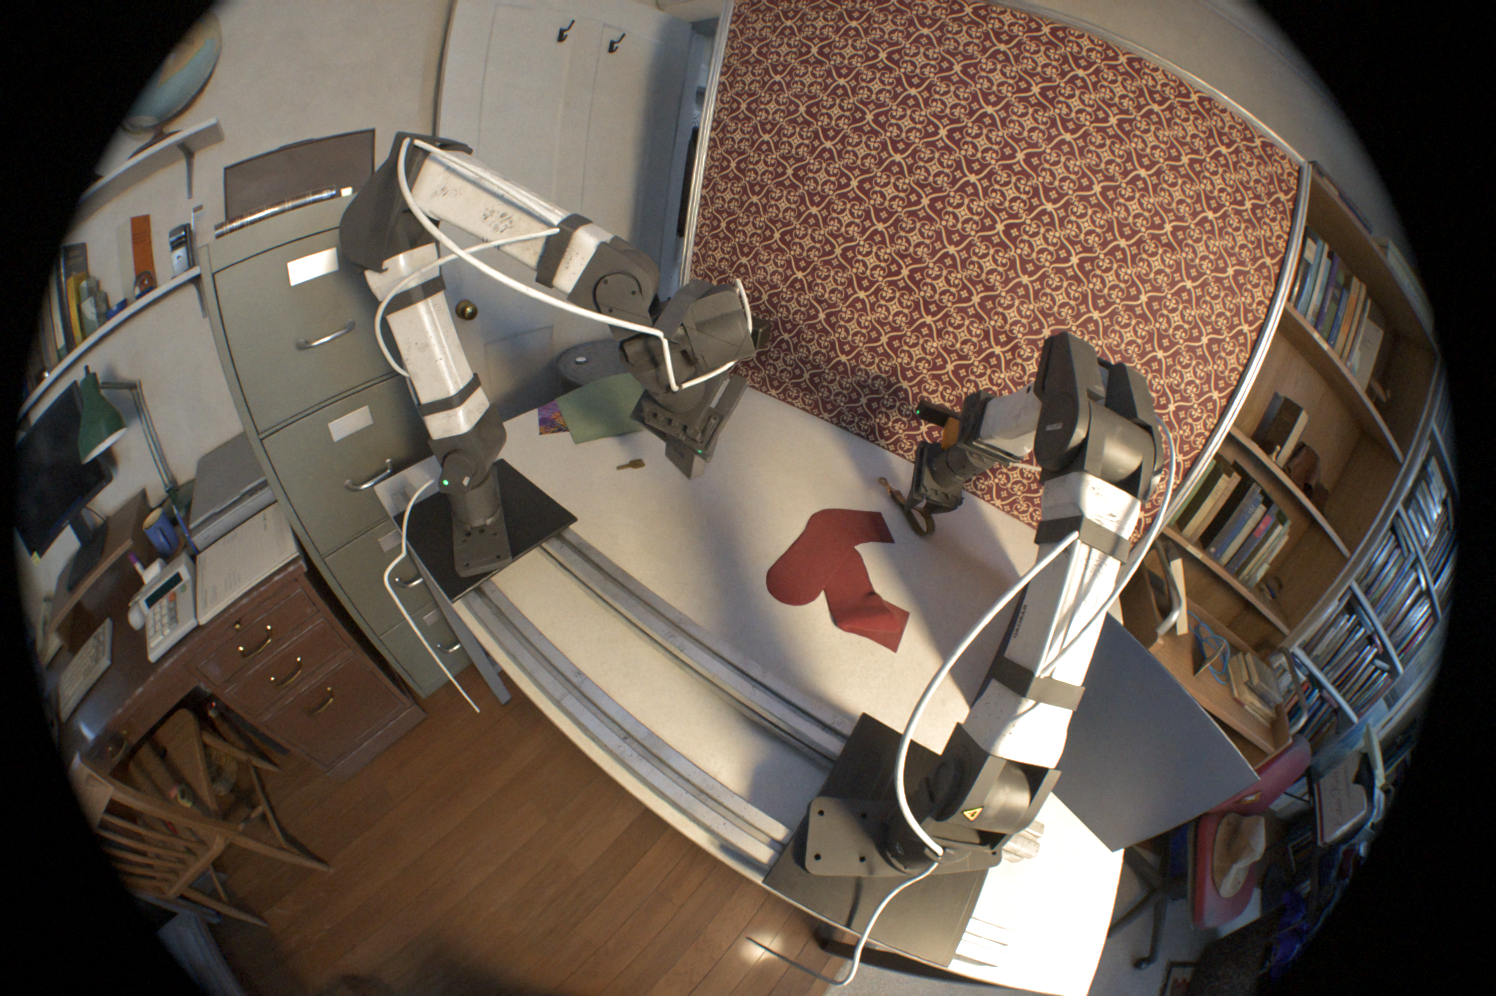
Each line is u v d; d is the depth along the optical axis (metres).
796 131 0.649
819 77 0.557
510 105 0.765
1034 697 0.204
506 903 0.655
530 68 0.717
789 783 0.361
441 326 0.329
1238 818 0.437
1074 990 0.138
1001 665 0.249
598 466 0.696
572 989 0.515
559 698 0.353
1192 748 0.204
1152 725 0.246
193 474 0.545
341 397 0.548
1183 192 0.305
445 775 0.871
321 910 0.390
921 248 0.656
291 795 0.600
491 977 0.475
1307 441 0.448
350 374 0.544
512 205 0.259
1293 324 0.324
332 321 0.469
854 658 0.487
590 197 1.186
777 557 0.601
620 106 1.022
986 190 0.532
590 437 0.757
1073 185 0.435
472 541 0.454
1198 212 0.304
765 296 0.889
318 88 0.356
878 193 0.643
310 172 0.383
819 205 0.716
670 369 0.340
